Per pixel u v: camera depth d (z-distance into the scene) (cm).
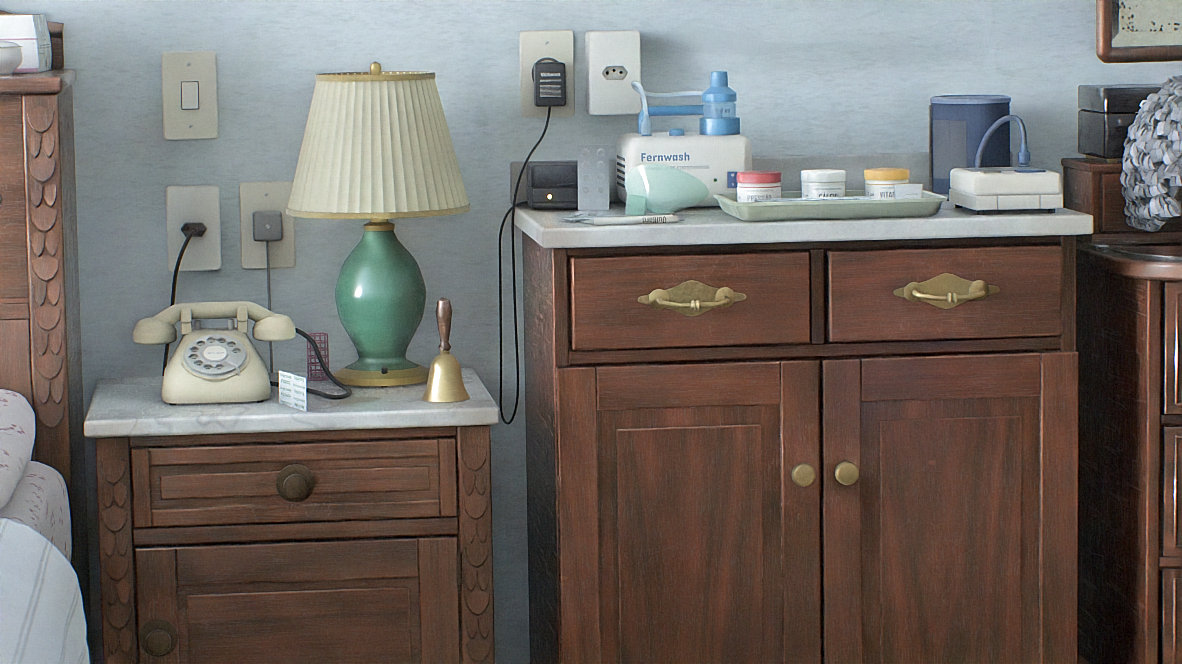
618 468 381.2
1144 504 391.1
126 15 407.4
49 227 372.4
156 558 373.1
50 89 369.7
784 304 381.6
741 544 384.3
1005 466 387.4
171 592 373.8
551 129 416.3
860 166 420.0
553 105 411.4
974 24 422.0
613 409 380.1
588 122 416.8
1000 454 387.1
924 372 384.5
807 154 421.1
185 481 372.3
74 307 395.6
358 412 373.0
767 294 381.2
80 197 409.4
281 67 410.8
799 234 379.4
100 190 409.6
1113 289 402.1
